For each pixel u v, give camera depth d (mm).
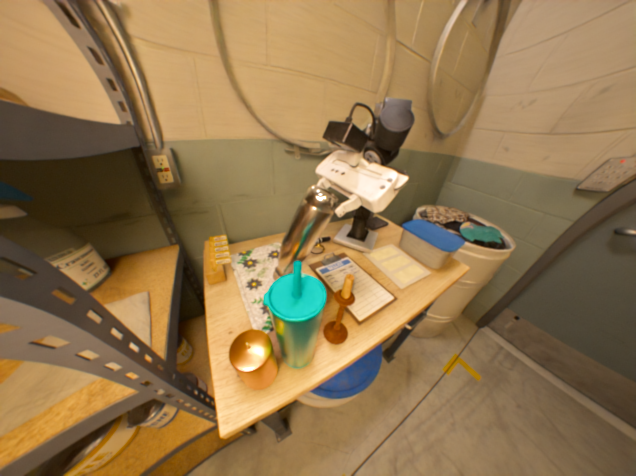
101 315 159
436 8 574
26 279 114
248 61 411
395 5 502
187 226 550
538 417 812
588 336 841
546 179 826
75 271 309
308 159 658
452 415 807
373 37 526
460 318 1369
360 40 513
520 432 760
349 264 596
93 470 349
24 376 220
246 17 360
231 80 383
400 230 857
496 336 1216
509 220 1015
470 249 781
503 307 1131
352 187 304
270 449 670
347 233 746
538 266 916
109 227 425
